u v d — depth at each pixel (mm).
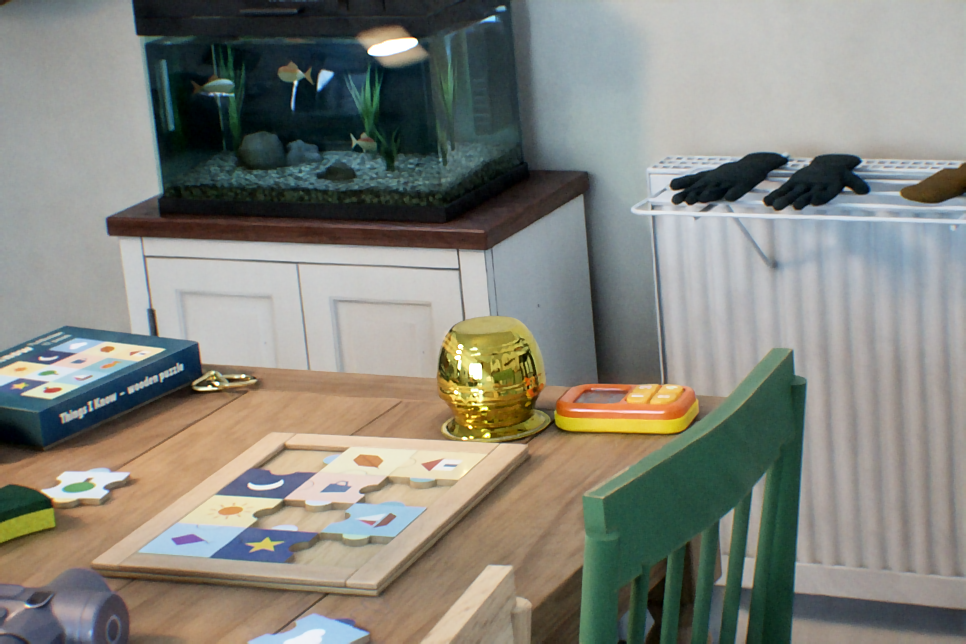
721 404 2037
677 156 3493
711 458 1984
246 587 2094
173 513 2246
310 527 2202
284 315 3503
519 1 3587
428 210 3374
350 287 3442
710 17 3467
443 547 2143
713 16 3465
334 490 2269
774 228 3386
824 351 3404
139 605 2076
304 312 3487
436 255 3368
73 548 2219
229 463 2364
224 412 2558
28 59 3992
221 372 2692
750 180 3203
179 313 3582
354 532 2163
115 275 4040
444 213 3365
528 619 1745
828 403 3425
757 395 2071
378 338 3450
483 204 3450
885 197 3298
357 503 2238
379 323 3442
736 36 3459
